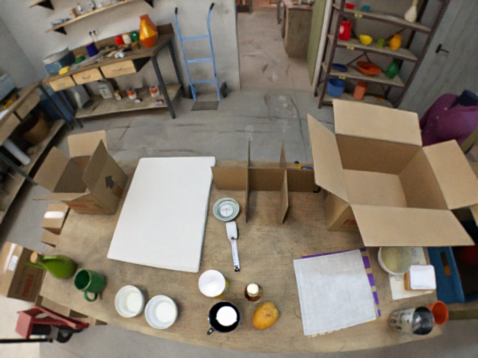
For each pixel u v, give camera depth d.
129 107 2.293
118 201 0.824
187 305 0.601
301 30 2.805
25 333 0.791
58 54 1.650
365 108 0.687
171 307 0.593
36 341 0.874
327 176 0.528
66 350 1.078
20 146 2.184
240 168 0.702
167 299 0.586
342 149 0.748
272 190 0.808
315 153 0.543
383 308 0.540
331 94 2.249
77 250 0.712
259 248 0.694
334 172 0.562
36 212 1.797
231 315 0.571
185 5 1.686
